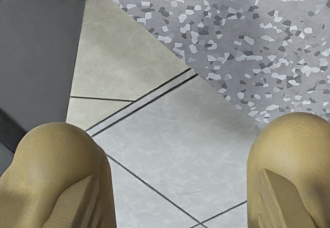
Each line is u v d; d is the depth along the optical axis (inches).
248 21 11.15
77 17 36.94
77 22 36.80
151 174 68.94
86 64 60.93
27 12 33.78
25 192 7.08
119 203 71.72
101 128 65.46
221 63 11.68
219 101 62.90
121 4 11.05
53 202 6.86
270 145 7.08
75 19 36.73
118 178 69.47
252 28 11.23
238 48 11.48
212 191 70.09
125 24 58.22
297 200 6.70
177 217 72.69
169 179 69.27
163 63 60.55
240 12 11.05
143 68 60.96
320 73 11.73
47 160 7.05
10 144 29.62
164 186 69.91
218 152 66.76
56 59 34.33
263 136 7.18
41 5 34.84
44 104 32.48
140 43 59.35
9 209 6.91
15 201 7.01
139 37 58.97
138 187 70.14
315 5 10.91
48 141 7.12
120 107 63.79
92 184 7.19
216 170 68.25
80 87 62.54
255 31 11.26
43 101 32.50
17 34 32.65
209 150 66.65
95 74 61.57
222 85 11.97
